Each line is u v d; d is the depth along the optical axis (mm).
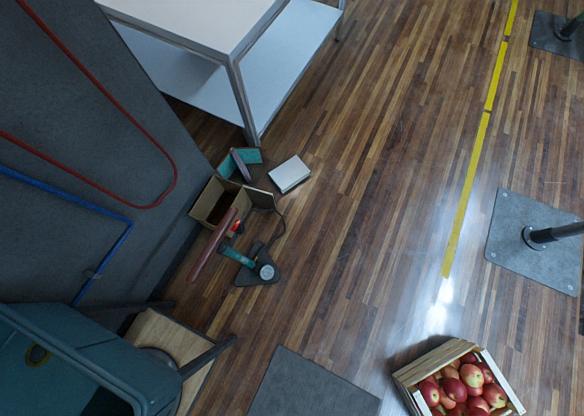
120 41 599
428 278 1295
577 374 1148
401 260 1327
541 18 2031
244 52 924
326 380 1127
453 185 1488
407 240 1366
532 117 1675
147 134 719
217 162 1531
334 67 1824
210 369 950
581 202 1456
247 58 1530
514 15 2048
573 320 1229
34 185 529
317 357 1163
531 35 1957
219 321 1214
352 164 1534
